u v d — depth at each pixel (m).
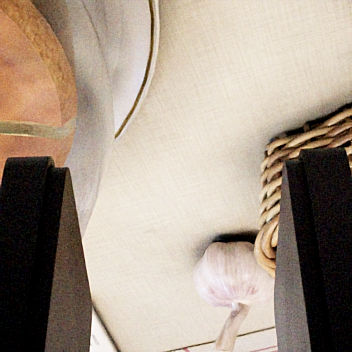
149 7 0.371
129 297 0.610
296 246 0.092
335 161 0.098
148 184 0.502
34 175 0.098
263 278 0.541
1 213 0.094
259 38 0.417
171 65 0.424
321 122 0.475
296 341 0.094
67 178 0.101
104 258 0.563
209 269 0.540
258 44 0.420
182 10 0.396
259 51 0.424
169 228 0.543
